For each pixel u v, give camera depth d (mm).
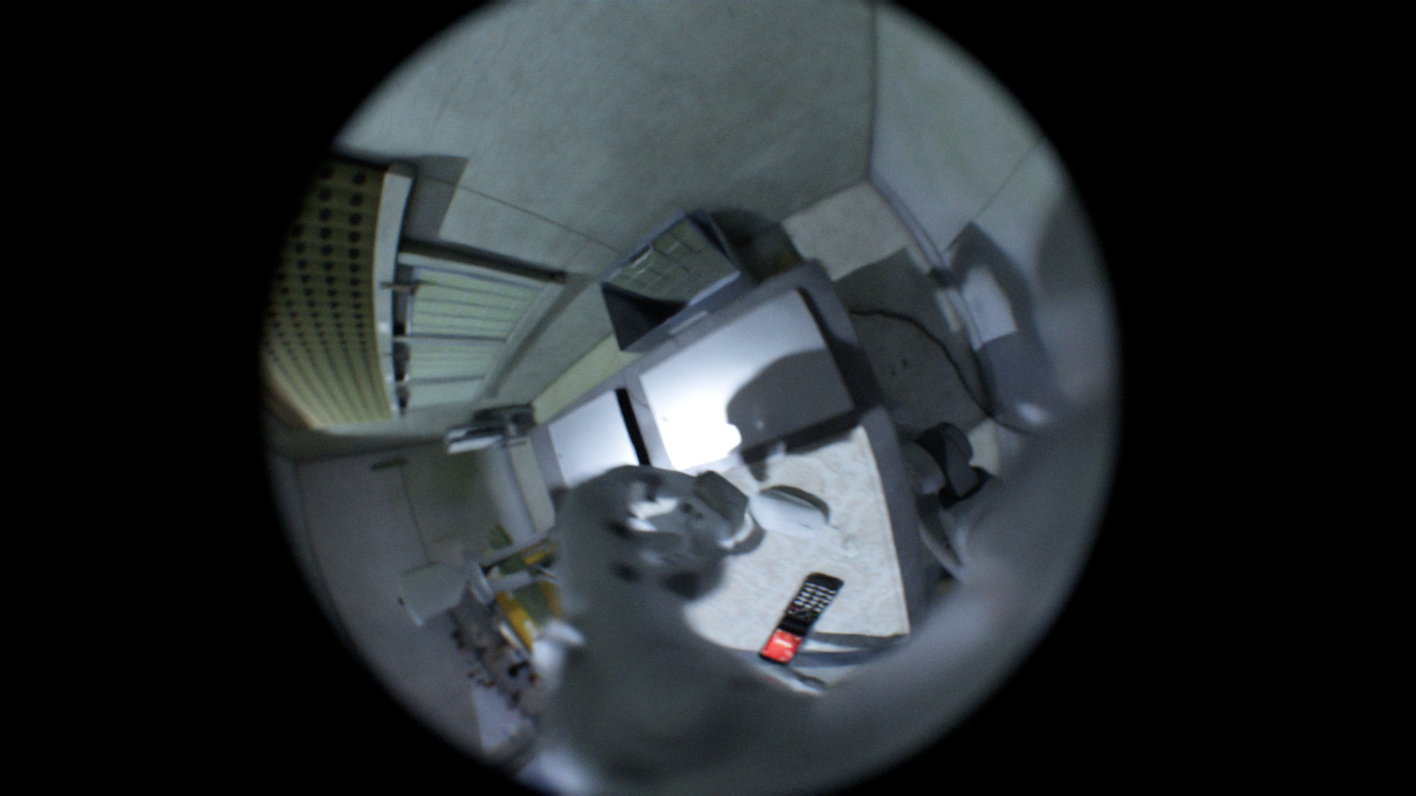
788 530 214
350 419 728
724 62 294
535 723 922
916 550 168
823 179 757
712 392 256
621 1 126
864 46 212
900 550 177
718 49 260
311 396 396
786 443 238
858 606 193
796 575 232
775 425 226
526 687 1241
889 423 189
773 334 222
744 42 245
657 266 863
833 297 208
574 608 54
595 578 70
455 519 1736
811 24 185
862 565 195
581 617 51
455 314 680
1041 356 296
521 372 1470
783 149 591
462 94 172
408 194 259
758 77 339
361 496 1017
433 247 440
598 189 570
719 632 286
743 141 542
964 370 661
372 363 593
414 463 1594
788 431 220
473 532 1831
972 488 221
